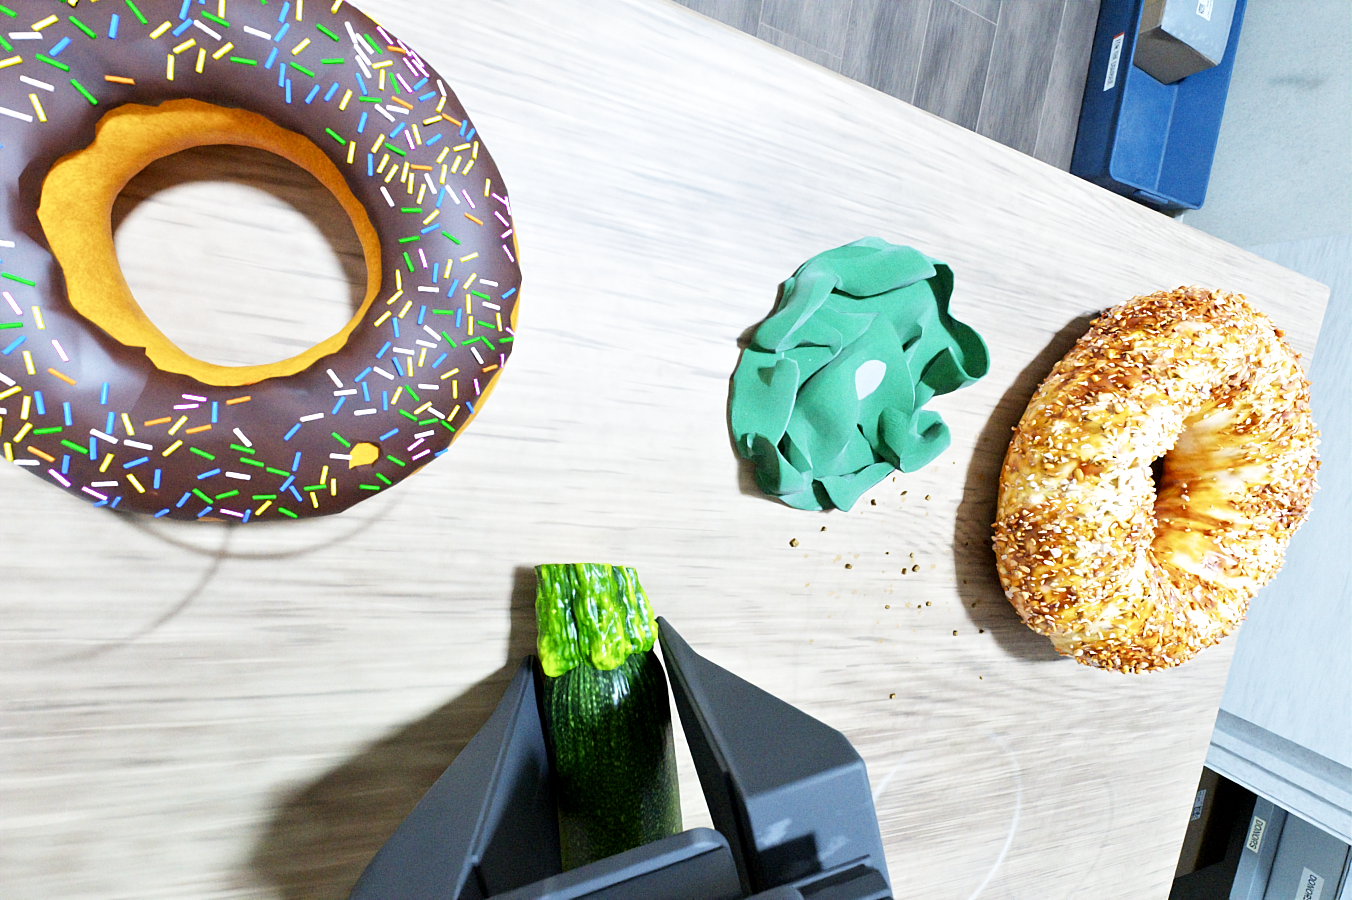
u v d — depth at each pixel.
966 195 0.192
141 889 0.135
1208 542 0.220
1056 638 0.210
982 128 1.285
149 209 0.117
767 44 0.160
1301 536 1.056
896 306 0.185
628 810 0.135
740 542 0.181
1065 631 0.199
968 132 0.190
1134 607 0.191
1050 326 0.216
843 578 0.198
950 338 0.193
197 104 0.099
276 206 0.124
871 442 0.189
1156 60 1.390
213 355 0.124
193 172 0.118
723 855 0.080
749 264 0.167
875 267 0.172
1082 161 1.367
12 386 0.088
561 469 0.156
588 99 0.144
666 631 0.151
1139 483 0.181
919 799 0.230
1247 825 1.545
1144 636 0.196
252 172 0.122
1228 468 0.223
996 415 0.213
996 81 1.280
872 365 0.178
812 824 0.089
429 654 0.151
